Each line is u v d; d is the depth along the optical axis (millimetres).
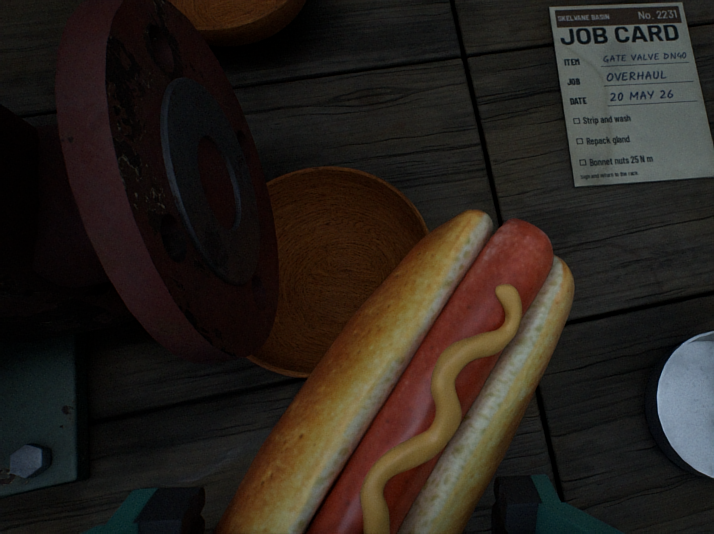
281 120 395
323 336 344
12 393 322
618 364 370
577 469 350
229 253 244
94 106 176
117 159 176
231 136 274
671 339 378
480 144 405
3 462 312
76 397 326
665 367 342
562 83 422
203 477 329
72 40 183
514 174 400
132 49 199
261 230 298
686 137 419
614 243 393
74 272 226
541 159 405
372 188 341
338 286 359
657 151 413
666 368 370
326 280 359
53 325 270
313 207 352
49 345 331
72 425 320
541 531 149
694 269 393
